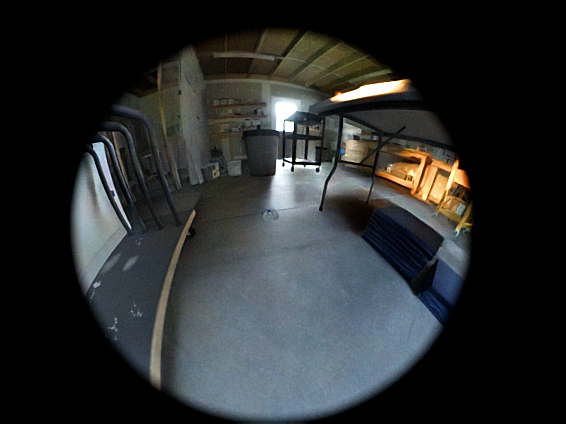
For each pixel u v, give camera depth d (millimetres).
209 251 562
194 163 1452
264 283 433
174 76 1299
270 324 311
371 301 332
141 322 160
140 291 225
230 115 2415
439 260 304
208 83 1849
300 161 2064
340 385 142
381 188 1628
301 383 166
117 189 1164
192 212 624
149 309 193
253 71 1881
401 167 2089
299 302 369
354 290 381
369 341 224
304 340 266
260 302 372
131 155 272
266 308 354
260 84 2227
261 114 2788
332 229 702
